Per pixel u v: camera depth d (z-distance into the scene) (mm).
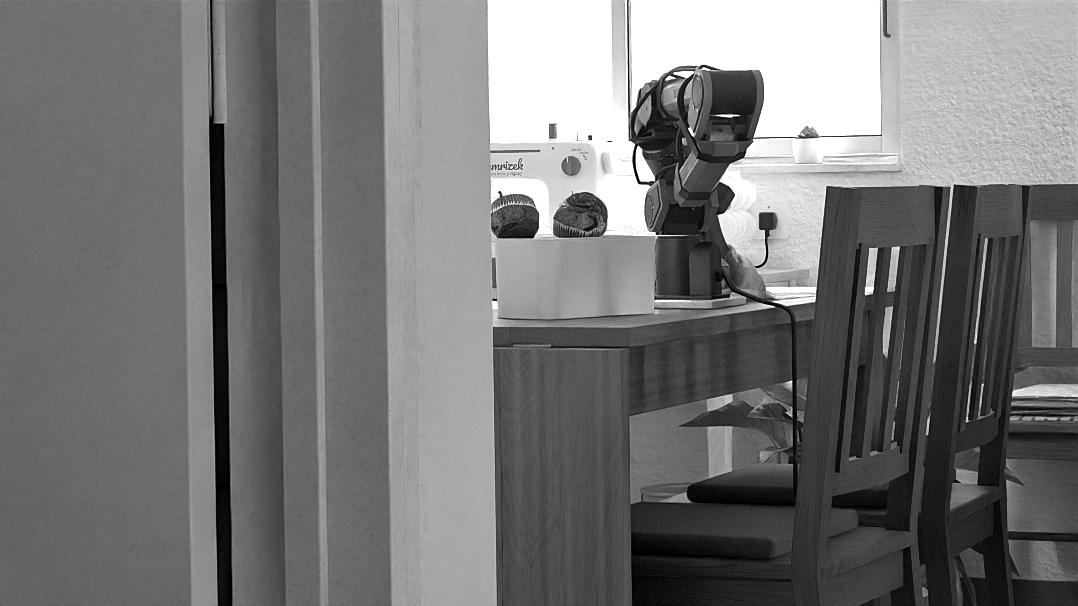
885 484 4083
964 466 5262
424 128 2026
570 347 3409
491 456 2136
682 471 6313
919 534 3976
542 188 6420
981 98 6009
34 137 2005
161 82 1968
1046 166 5960
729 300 3850
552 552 3342
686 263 3846
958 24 6022
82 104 1990
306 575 1980
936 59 6045
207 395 1997
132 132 1978
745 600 3469
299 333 1975
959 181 6035
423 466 2025
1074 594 5961
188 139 1969
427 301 2031
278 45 1972
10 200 2014
